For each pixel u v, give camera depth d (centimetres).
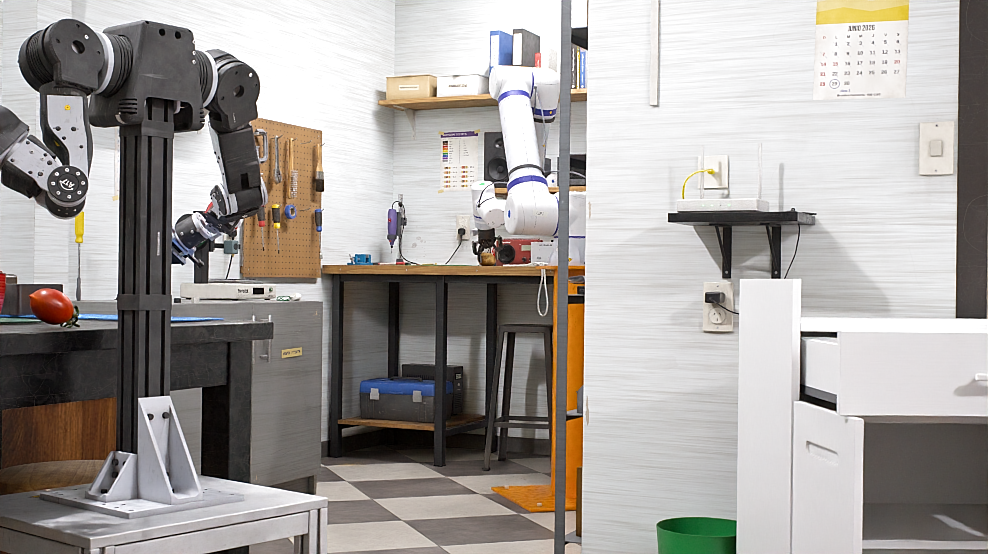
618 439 313.9
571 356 471.5
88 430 305.5
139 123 195.4
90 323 226.0
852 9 289.7
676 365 307.5
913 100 283.8
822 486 215.4
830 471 211.7
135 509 188.4
